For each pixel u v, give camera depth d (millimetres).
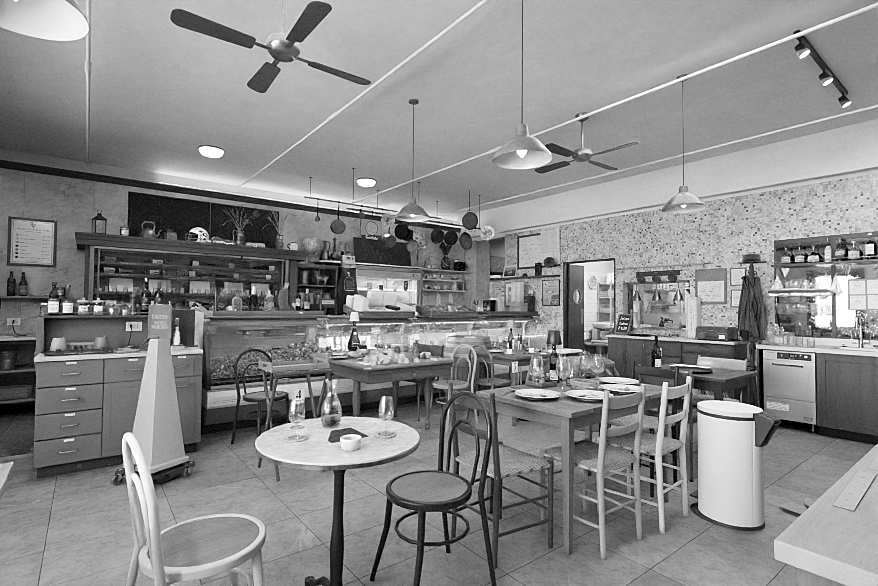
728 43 3396
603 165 4867
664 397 2609
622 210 6941
